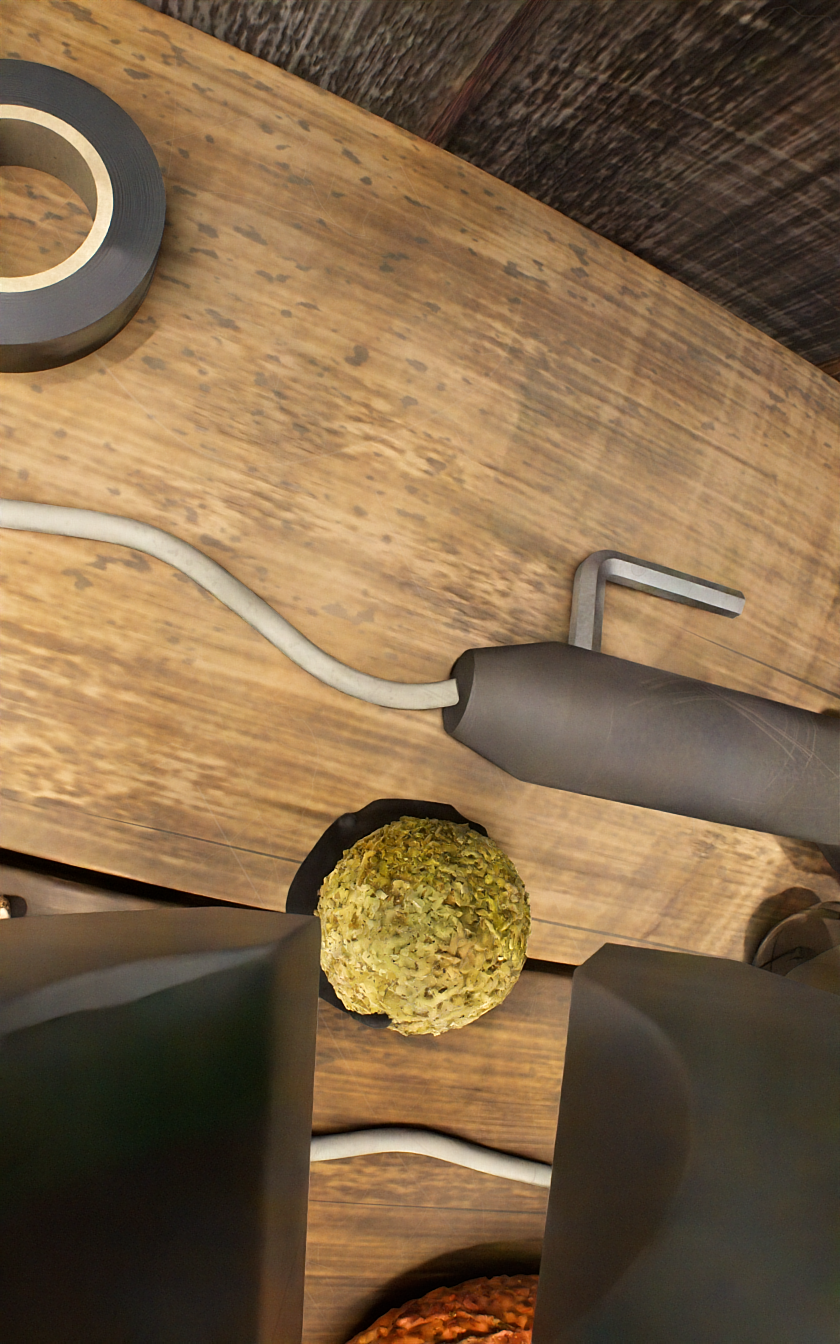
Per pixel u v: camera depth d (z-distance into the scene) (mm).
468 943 163
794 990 64
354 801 197
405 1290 201
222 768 186
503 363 212
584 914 221
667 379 232
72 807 174
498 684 183
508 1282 193
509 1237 212
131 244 160
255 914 85
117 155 159
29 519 166
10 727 169
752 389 244
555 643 195
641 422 228
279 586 191
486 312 211
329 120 195
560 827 218
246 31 221
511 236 214
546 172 250
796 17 169
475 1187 208
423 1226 203
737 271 270
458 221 208
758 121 203
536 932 216
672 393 232
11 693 170
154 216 162
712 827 237
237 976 61
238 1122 62
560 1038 217
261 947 64
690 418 235
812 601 252
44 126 153
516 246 214
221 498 186
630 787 189
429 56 215
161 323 181
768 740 193
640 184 243
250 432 189
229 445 187
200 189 184
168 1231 55
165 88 180
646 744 185
